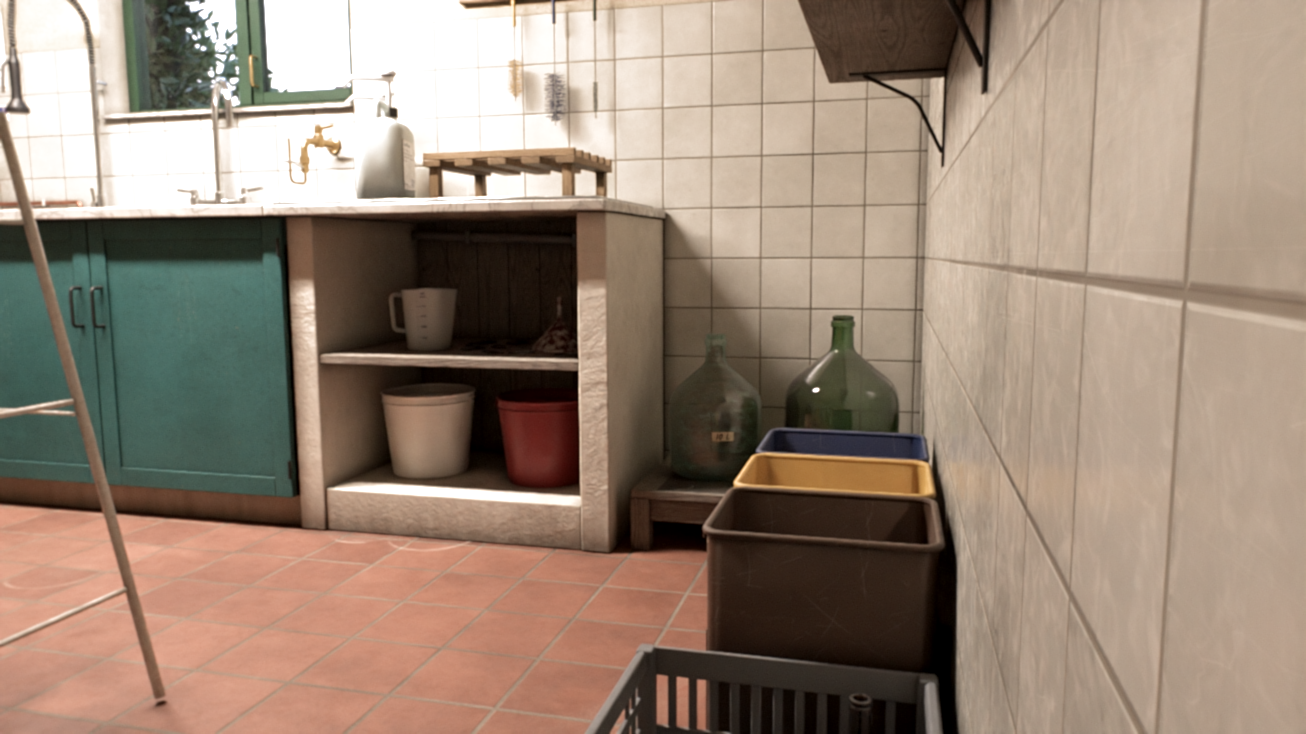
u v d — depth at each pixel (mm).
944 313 1561
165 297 2593
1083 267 429
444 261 2997
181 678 1675
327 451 2564
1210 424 254
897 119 2607
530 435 2520
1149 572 308
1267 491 214
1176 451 283
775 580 1202
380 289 2808
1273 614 209
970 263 1060
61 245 2663
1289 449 203
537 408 2500
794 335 2751
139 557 2350
